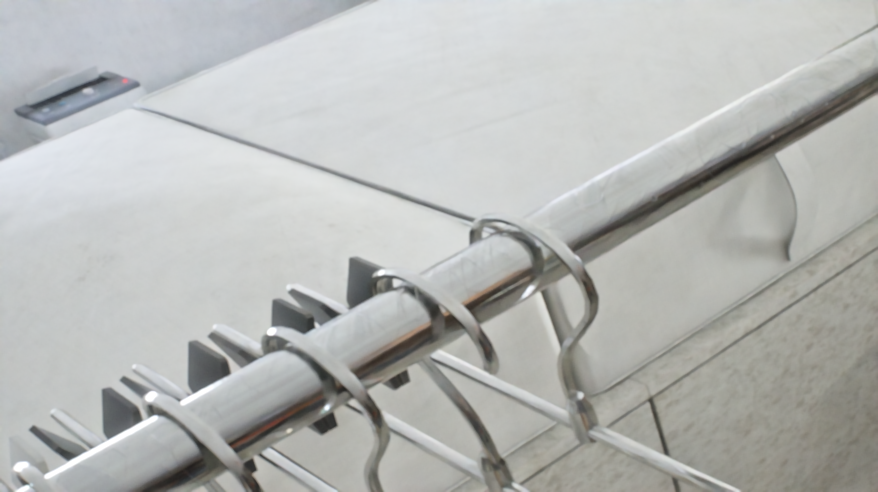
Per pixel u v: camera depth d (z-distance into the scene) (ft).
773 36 3.399
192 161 3.353
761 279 3.332
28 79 12.895
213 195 3.063
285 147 3.488
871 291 3.555
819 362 3.530
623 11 3.750
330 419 1.668
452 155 3.190
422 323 1.131
